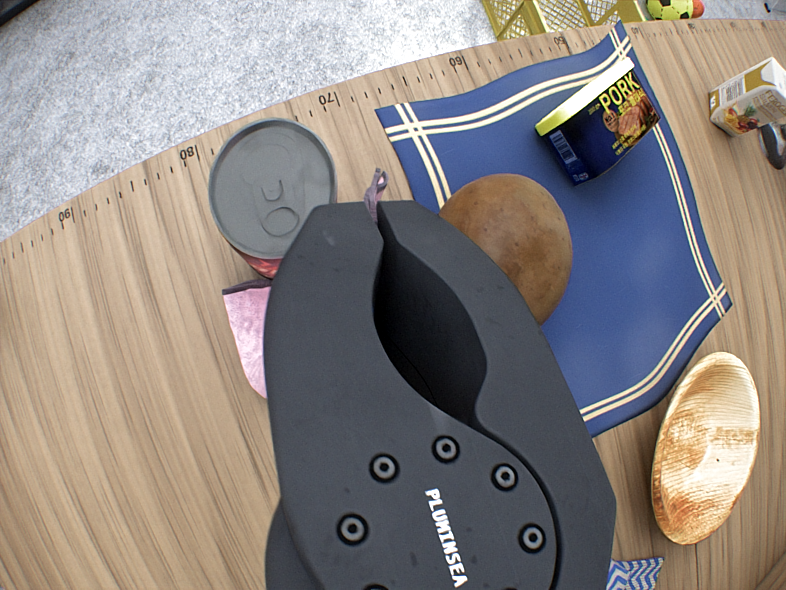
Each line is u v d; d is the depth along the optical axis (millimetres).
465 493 82
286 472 81
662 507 305
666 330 355
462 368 118
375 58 1255
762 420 380
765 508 381
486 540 77
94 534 270
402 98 324
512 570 73
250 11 1199
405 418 91
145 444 282
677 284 360
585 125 292
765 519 382
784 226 400
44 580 257
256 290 287
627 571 322
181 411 288
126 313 285
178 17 1161
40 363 270
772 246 392
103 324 281
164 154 293
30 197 1064
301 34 1222
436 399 138
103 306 282
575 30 355
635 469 345
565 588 71
